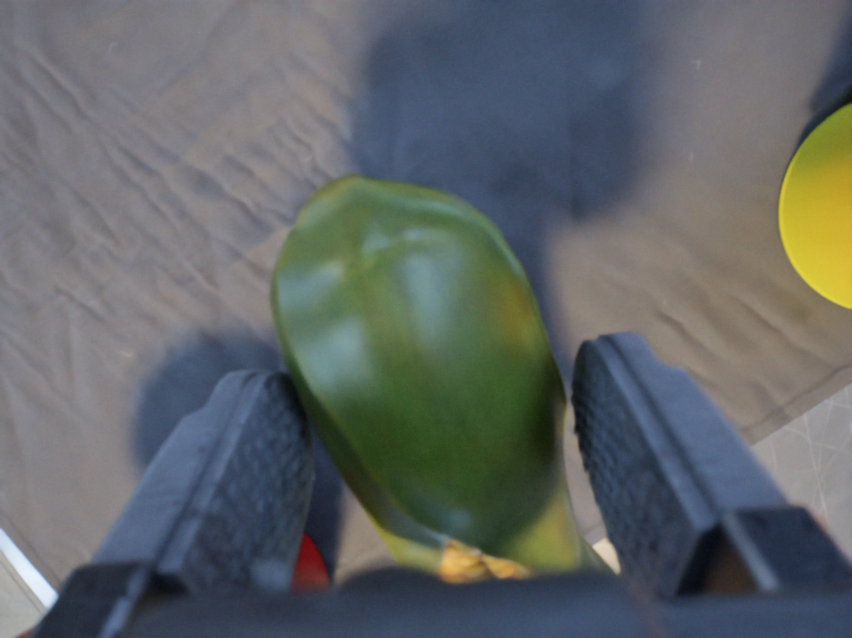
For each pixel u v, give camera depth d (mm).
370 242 80
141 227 195
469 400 84
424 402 81
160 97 188
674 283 176
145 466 207
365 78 179
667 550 64
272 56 182
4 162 198
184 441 77
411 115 179
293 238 88
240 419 82
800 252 164
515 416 90
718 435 66
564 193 176
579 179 175
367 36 178
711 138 169
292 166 186
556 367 106
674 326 178
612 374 81
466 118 177
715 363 177
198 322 197
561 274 180
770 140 167
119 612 54
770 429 178
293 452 100
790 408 176
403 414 82
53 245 200
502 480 90
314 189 186
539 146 176
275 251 190
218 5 182
